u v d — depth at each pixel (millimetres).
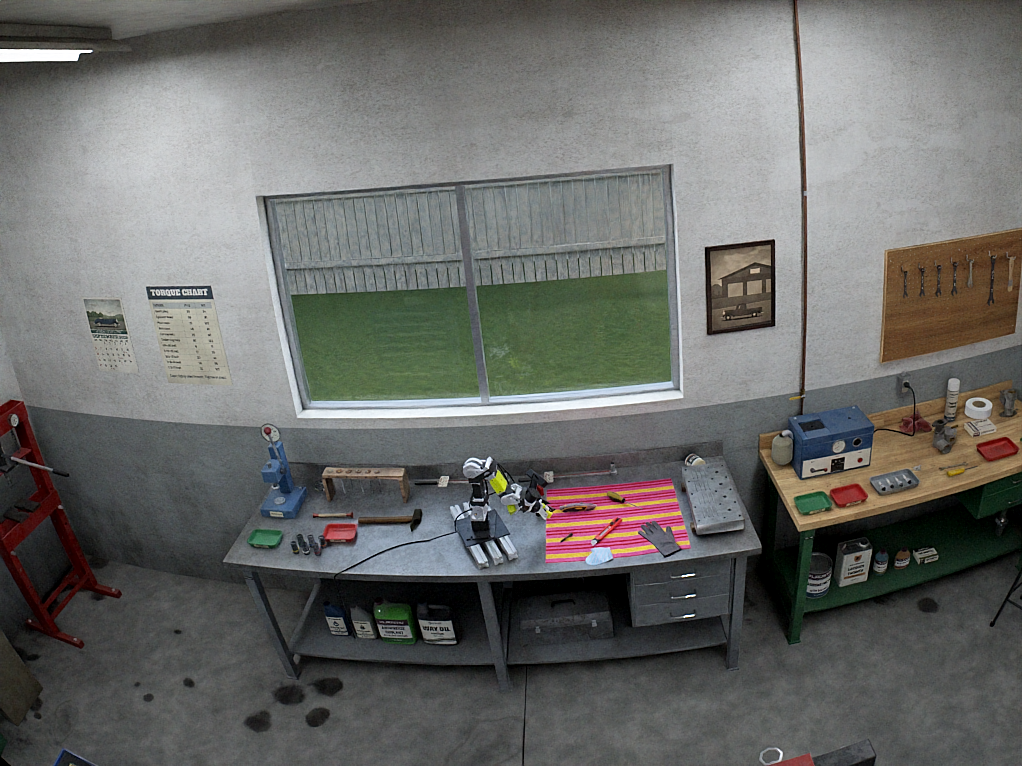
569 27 2902
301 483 3052
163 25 2660
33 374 3077
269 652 2690
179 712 2107
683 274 3029
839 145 2972
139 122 2923
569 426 3110
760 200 2995
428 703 2435
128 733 1829
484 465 2641
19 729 1389
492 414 3092
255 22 2881
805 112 2953
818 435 2777
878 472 2727
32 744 1327
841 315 3065
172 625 2762
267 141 2941
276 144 2943
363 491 2942
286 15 2879
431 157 2958
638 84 2932
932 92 2949
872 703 2099
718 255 3012
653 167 3064
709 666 2572
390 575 2372
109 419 3105
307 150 2948
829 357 3089
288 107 2926
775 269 3033
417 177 2967
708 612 2478
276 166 2955
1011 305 3056
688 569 2445
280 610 3042
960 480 2505
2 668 1644
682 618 2479
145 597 2952
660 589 2456
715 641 2579
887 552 2958
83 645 2373
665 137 2959
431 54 2908
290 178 2961
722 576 2453
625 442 3124
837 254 3030
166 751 1801
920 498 2476
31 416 3110
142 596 2955
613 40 2910
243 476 3139
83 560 2876
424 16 2889
